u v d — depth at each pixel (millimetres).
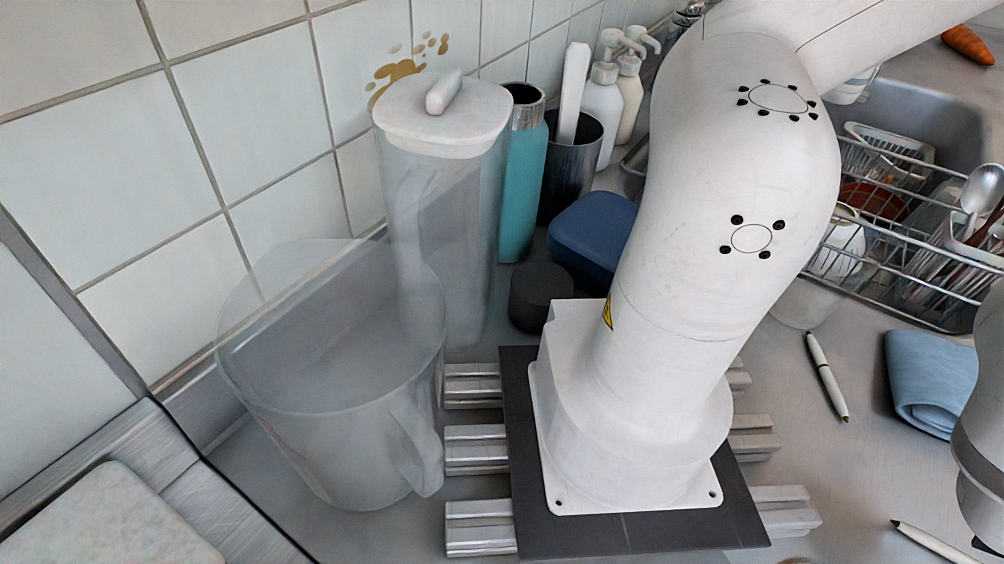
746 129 196
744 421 426
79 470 324
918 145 1026
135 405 356
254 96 328
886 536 396
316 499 395
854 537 394
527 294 495
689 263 224
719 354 265
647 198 237
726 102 210
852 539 393
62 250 274
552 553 342
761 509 380
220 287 373
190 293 354
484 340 510
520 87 490
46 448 319
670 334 258
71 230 273
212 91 303
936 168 669
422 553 372
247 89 321
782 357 513
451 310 536
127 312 321
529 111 460
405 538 378
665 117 242
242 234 368
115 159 276
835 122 1106
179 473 399
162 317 344
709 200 203
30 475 318
